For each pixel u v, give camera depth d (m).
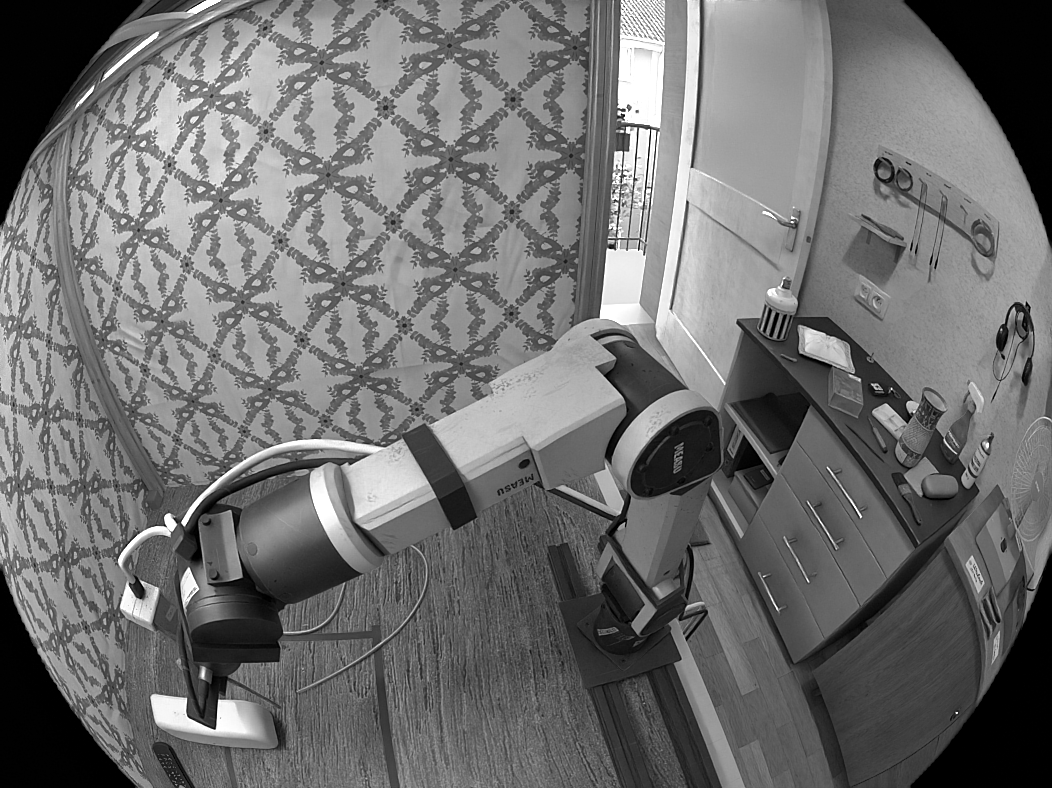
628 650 0.495
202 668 0.223
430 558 0.660
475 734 0.451
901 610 0.677
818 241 1.389
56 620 0.232
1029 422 0.493
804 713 0.961
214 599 0.172
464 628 0.573
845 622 0.894
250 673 0.471
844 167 1.141
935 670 0.476
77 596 0.336
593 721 0.466
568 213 0.598
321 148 0.468
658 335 2.580
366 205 0.530
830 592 0.956
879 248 1.092
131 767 0.152
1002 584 0.368
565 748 0.437
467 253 0.604
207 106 0.375
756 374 1.488
